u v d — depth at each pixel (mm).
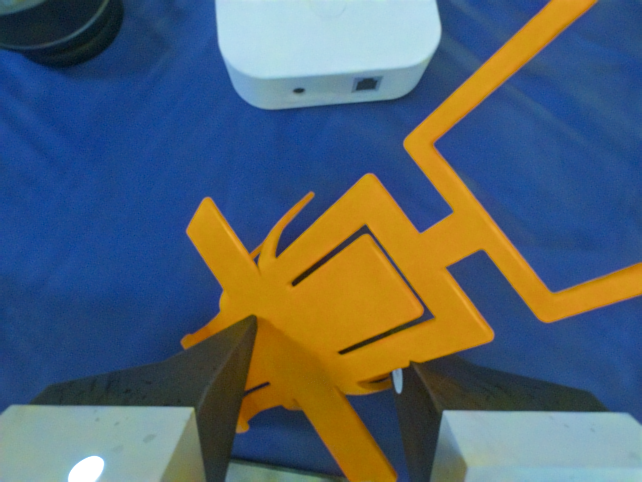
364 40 163
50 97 183
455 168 185
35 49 164
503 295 174
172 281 168
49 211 172
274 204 178
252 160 181
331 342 102
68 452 53
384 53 162
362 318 91
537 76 198
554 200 184
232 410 90
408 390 86
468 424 59
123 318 164
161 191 176
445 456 61
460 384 73
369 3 167
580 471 52
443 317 75
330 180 181
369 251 82
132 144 180
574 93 197
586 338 172
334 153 184
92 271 168
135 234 172
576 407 66
